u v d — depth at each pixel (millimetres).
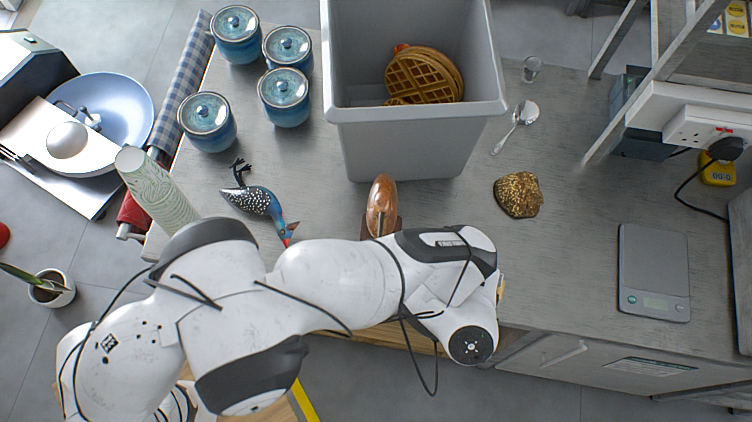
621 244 1241
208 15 1523
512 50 2587
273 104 1256
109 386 570
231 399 536
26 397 1980
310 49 1316
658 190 1309
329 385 2005
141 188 989
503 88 982
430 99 1234
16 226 2229
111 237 2215
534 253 1246
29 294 2001
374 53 1259
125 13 2651
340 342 2064
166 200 1054
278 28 1340
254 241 628
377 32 1200
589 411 1979
